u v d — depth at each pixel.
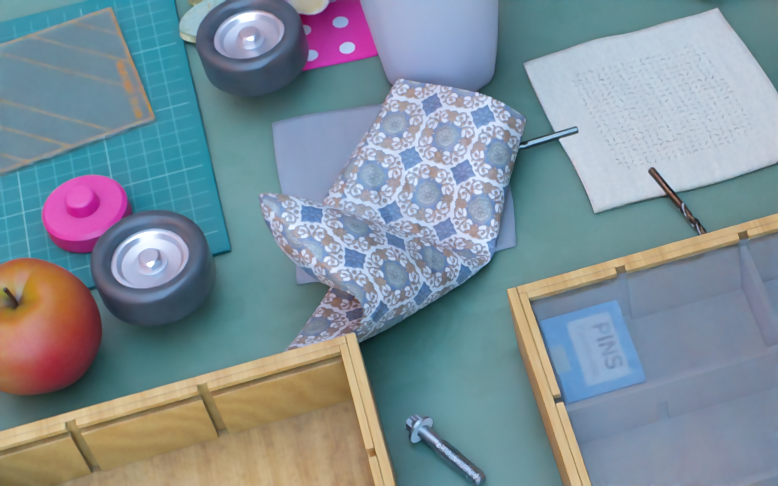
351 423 0.911
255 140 1.031
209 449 0.909
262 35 1.023
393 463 0.902
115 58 1.067
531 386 0.918
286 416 0.914
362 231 0.908
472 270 0.951
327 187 1.005
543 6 1.074
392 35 0.985
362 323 0.890
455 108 0.981
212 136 1.035
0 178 1.024
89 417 0.874
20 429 0.873
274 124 1.035
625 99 1.023
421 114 0.987
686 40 1.043
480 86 1.035
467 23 0.980
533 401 0.917
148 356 0.951
